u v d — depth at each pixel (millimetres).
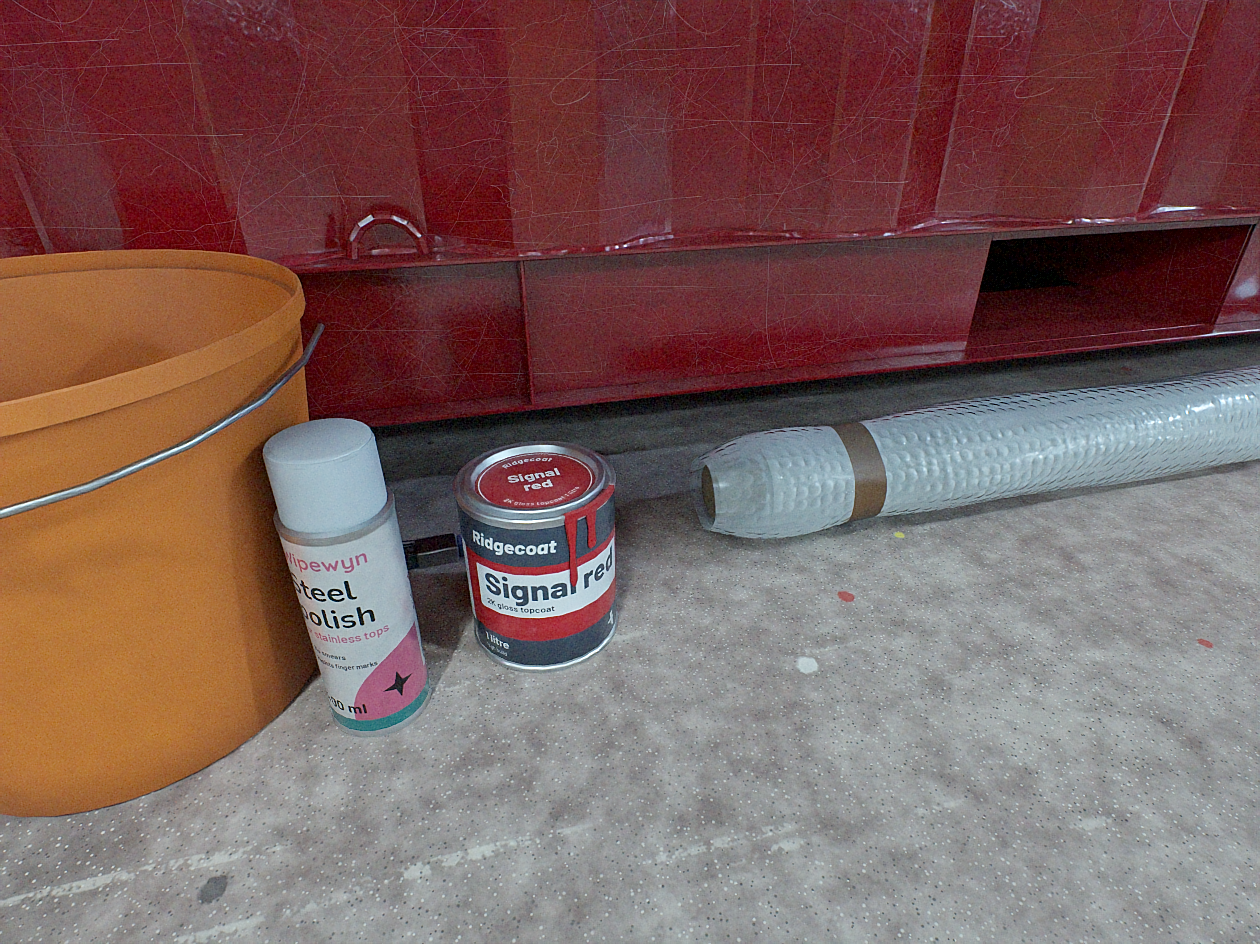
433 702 481
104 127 477
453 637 536
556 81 533
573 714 472
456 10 509
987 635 538
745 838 396
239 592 402
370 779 429
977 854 388
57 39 451
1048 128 676
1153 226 786
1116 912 361
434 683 496
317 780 428
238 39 485
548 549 453
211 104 488
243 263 496
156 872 379
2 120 488
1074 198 699
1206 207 778
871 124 609
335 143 547
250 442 377
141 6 453
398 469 760
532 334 665
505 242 583
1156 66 650
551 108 541
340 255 579
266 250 544
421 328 636
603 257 647
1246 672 505
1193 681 497
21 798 391
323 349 623
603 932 353
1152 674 503
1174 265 921
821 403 910
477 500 456
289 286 466
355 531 384
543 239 585
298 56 513
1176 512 687
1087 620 552
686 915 360
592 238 595
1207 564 615
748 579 596
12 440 285
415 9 515
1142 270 964
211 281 509
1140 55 641
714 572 605
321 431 390
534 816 407
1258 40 703
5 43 460
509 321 653
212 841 394
